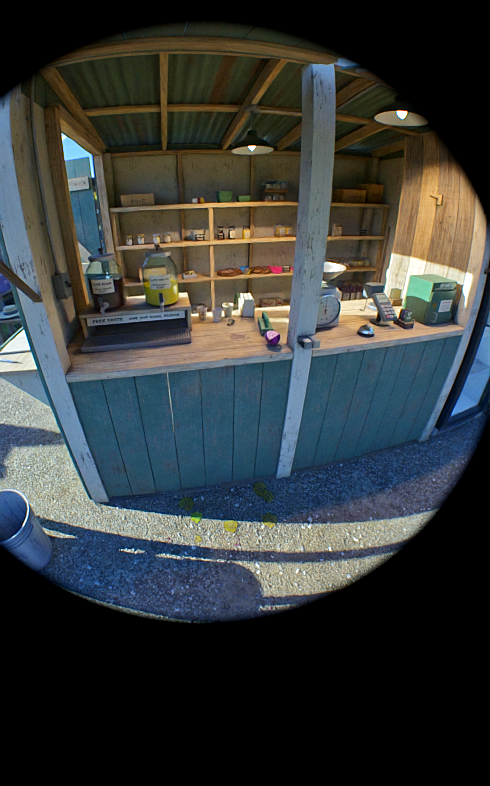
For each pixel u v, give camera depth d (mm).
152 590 993
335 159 2676
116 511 1363
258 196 2737
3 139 709
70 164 2095
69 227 1328
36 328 967
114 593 964
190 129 2214
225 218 2782
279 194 2636
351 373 1292
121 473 1348
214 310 1534
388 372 1334
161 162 2487
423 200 1507
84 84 1375
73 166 2099
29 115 959
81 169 2102
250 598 948
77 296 1475
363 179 2796
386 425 1515
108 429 1217
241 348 1221
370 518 1229
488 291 1197
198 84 1503
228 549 1170
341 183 2787
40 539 1041
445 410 1538
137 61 1204
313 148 853
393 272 1861
